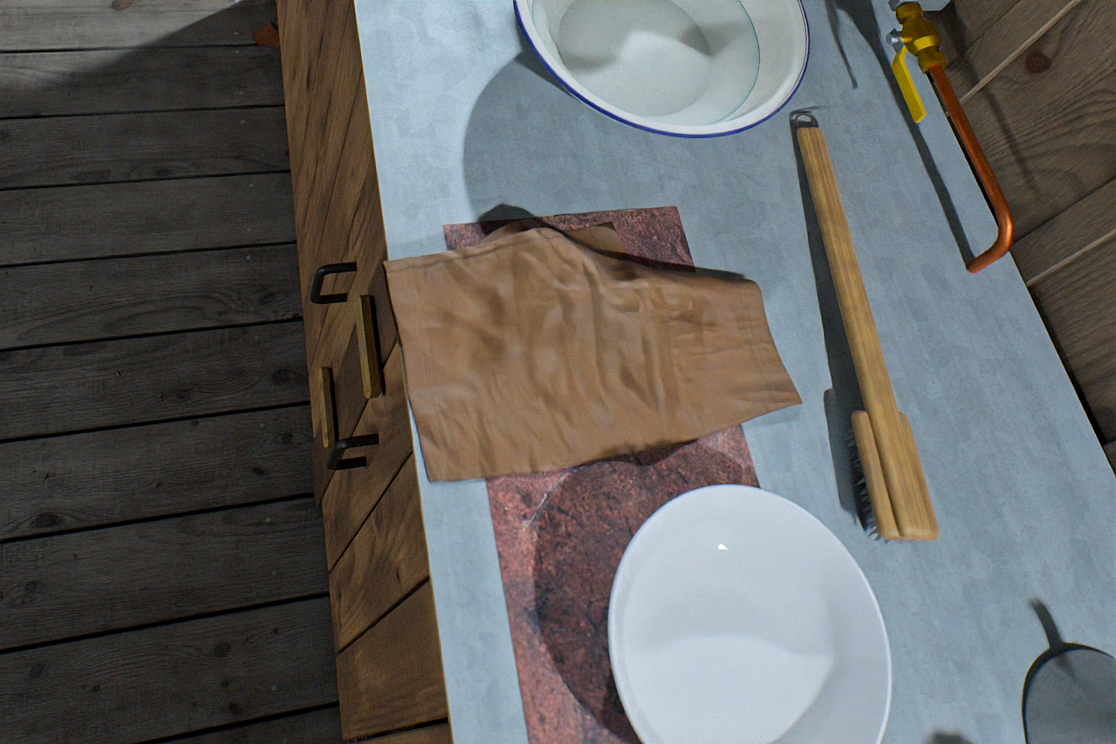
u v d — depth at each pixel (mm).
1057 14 989
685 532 805
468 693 734
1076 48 979
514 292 886
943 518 879
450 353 861
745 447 876
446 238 924
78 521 1561
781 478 869
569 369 870
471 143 984
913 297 995
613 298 886
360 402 1204
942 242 1037
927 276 1011
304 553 1602
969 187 1084
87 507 1574
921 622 828
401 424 983
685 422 874
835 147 1075
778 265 982
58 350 1690
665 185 1005
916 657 812
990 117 1085
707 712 750
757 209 1012
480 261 896
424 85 1009
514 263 894
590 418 859
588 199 978
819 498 866
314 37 1536
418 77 1013
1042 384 972
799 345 940
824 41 1155
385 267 876
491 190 961
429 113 993
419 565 920
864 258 1007
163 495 1605
